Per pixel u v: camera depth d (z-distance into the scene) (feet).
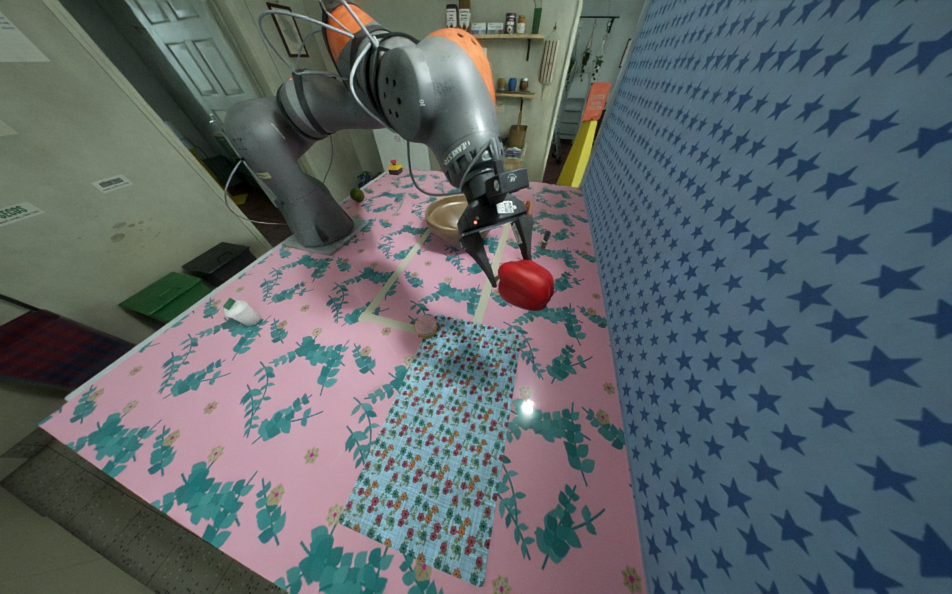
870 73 0.574
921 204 0.460
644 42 2.284
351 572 0.971
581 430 1.398
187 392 1.510
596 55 12.890
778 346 0.681
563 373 1.663
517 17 5.302
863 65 0.590
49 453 3.260
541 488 1.199
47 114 2.921
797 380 0.617
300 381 1.592
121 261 3.843
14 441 3.067
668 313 1.226
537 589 0.945
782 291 0.700
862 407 0.488
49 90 2.898
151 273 4.243
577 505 1.147
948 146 0.437
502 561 1.006
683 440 0.951
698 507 0.813
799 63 0.760
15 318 2.804
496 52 5.893
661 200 1.498
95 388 1.506
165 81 8.533
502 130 7.344
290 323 1.946
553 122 6.798
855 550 0.450
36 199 2.965
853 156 0.584
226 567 2.555
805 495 0.546
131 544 2.640
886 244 0.500
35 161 2.905
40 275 3.095
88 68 3.151
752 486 0.664
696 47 1.385
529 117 6.881
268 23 5.271
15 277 2.911
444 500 1.157
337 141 8.132
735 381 0.791
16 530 2.253
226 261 4.666
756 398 0.711
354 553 1.014
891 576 0.402
